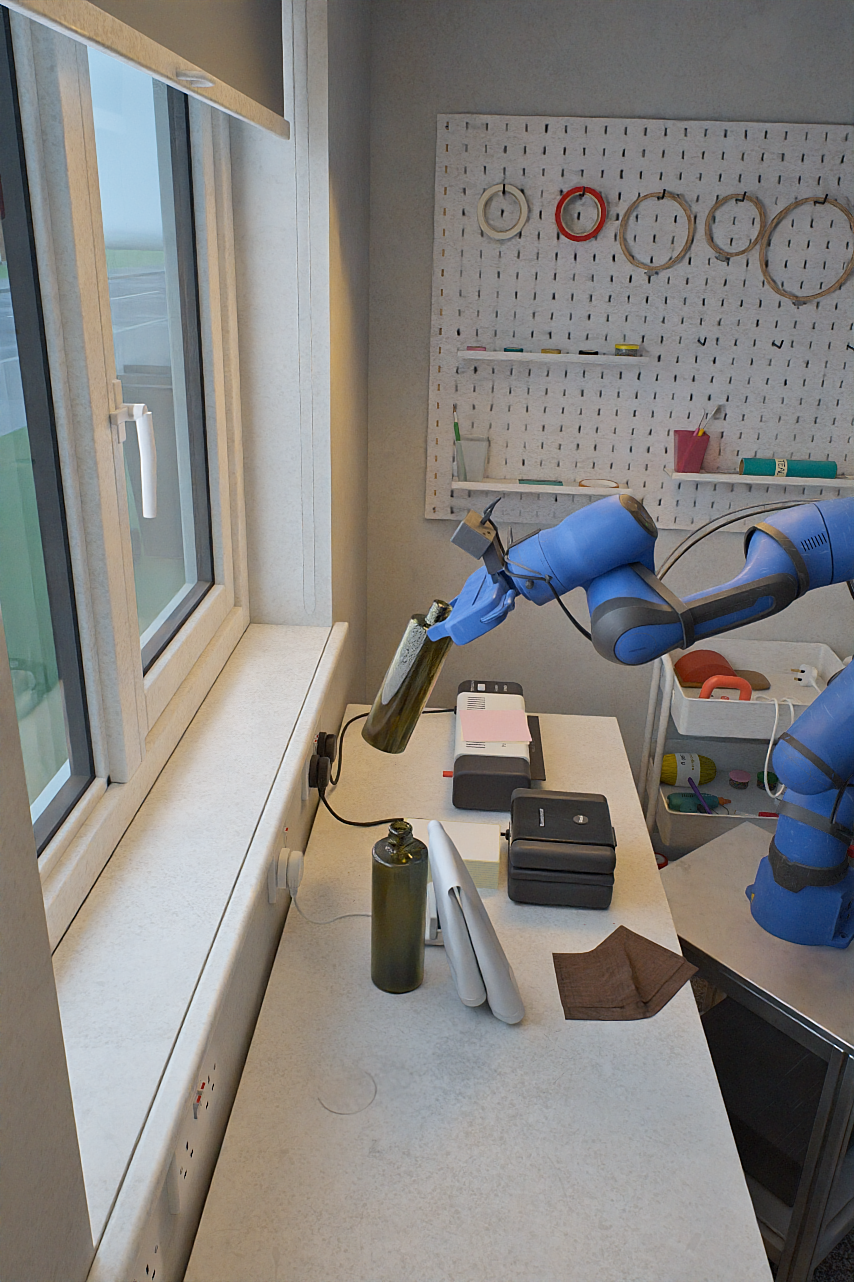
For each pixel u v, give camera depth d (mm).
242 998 1164
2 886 526
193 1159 930
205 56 1039
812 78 1957
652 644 1234
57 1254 628
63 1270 639
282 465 1692
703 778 2414
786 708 2069
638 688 2483
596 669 2469
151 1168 757
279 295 1586
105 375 1043
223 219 1498
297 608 1792
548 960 1325
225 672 1603
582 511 1262
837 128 1969
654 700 2336
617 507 1234
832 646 2414
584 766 1815
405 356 2202
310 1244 944
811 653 2388
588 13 1935
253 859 1131
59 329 967
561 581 1271
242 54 1194
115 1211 724
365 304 2097
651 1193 1006
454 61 1978
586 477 2263
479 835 1511
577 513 1266
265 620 1804
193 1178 970
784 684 2354
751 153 1994
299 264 1566
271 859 1155
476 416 2223
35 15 637
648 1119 1090
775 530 1253
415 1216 974
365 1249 941
